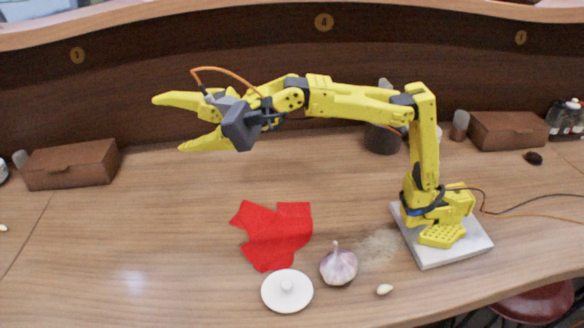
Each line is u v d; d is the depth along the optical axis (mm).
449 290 434
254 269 490
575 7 539
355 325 406
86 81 670
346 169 685
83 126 739
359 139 778
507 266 452
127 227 563
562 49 725
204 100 364
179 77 703
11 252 496
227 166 707
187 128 783
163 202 618
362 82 757
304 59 711
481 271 453
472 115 745
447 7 533
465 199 471
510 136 700
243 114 298
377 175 665
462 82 775
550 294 658
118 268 486
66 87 669
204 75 708
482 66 748
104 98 704
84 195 638
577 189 588
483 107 827
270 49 690
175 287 462
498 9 534
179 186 657
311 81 363
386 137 688
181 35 646
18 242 518
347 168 688
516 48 718
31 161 645
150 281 469
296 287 451
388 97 398
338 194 623
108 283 460
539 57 736
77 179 648
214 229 560
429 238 481
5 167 681
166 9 497
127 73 678
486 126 699
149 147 784
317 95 350
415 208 468
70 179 645
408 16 663
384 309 422
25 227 553
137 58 661
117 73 674
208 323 414
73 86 671
